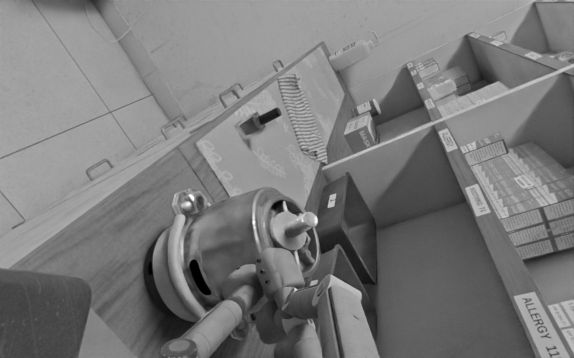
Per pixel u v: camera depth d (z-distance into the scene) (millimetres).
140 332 298
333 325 114
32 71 1334
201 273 305
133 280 311
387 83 1587
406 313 631
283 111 789
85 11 1690
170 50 1782
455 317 574
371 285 740
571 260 559
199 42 1735
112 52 1747
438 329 571
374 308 622
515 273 340
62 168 1294
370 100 1633
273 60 1697
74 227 283
